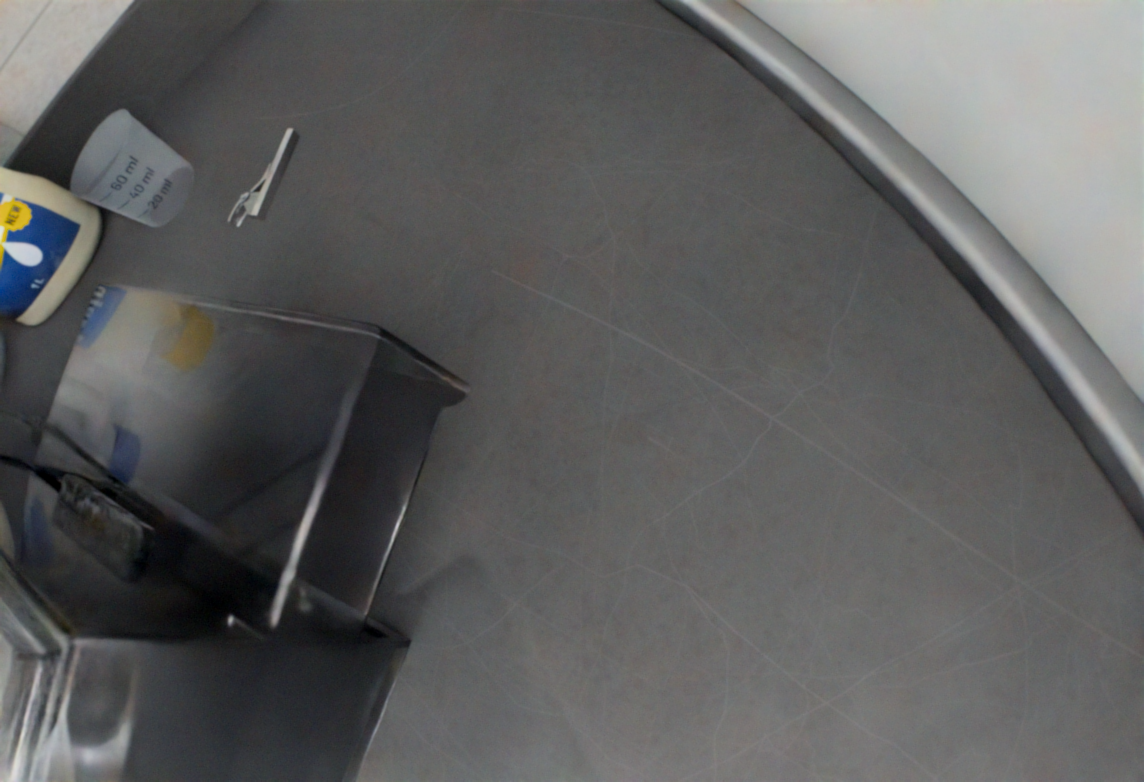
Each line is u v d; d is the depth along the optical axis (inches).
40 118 14.96
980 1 3.00
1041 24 2.63
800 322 5.91
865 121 5.93
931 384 5.00
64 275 15.33
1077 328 4.30
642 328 6.99
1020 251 4.23
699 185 6.87
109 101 15.08
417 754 7.42
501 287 8.25
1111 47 2.23
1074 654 3.74
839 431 5.49
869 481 5.22
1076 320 3.91
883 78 4.76
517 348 7.91
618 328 7.17
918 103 4.48
